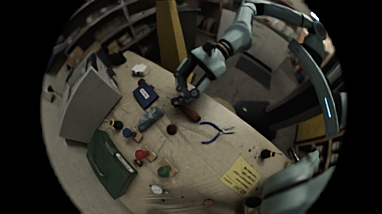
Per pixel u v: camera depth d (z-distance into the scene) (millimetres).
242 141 277
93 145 190
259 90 1253
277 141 942
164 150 265
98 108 238
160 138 279
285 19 125
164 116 307
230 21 1107
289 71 1606
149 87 331
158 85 355
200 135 286
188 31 924
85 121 191
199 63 218
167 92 342
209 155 262
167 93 340
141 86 334
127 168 202
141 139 267
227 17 1063
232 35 187
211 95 1193
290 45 211
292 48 207
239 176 229
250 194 195
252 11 177
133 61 425
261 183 208
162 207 181
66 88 130
